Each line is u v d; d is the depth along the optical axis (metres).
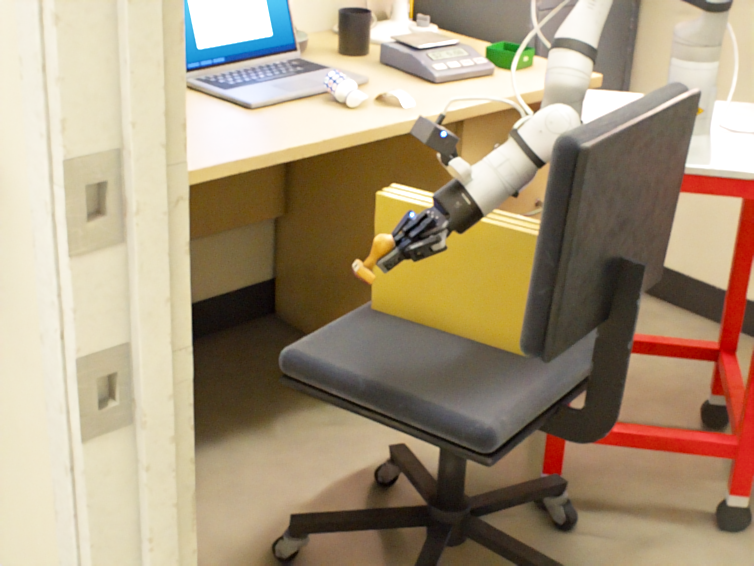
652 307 3.482
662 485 2.666
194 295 3.156
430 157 2.734
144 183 0.877
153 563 1.007
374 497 2.585
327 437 2.791
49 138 0.847
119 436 0.954
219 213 3.040
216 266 3.173
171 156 0.900
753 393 2.379
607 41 3.258
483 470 2.694
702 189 2.236
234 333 3.236
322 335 2.171
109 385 0.947
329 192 3.030
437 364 2.091
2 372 1.012
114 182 0.874
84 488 0.949
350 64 2.847
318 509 2.538
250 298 3.279
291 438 2.781
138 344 0.924
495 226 2.075
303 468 2.673
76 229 0.865
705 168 2.218
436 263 2.164
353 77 2.685
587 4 1.919
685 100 1.931
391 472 2.581
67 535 0.987
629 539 2.484
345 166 2.959
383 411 2.021
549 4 3.050
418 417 1.977
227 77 2.641
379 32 3.045
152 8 0.834
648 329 3.354
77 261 0.875
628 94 2.630
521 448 2.781
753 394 2.380
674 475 2.704
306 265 3.175
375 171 2.883
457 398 1.989
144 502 0.983
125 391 0.943
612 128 1.778
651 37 3.340
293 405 2.914
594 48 1.920
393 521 2.308
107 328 0.913
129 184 0.875
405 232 1.906
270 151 2.265
